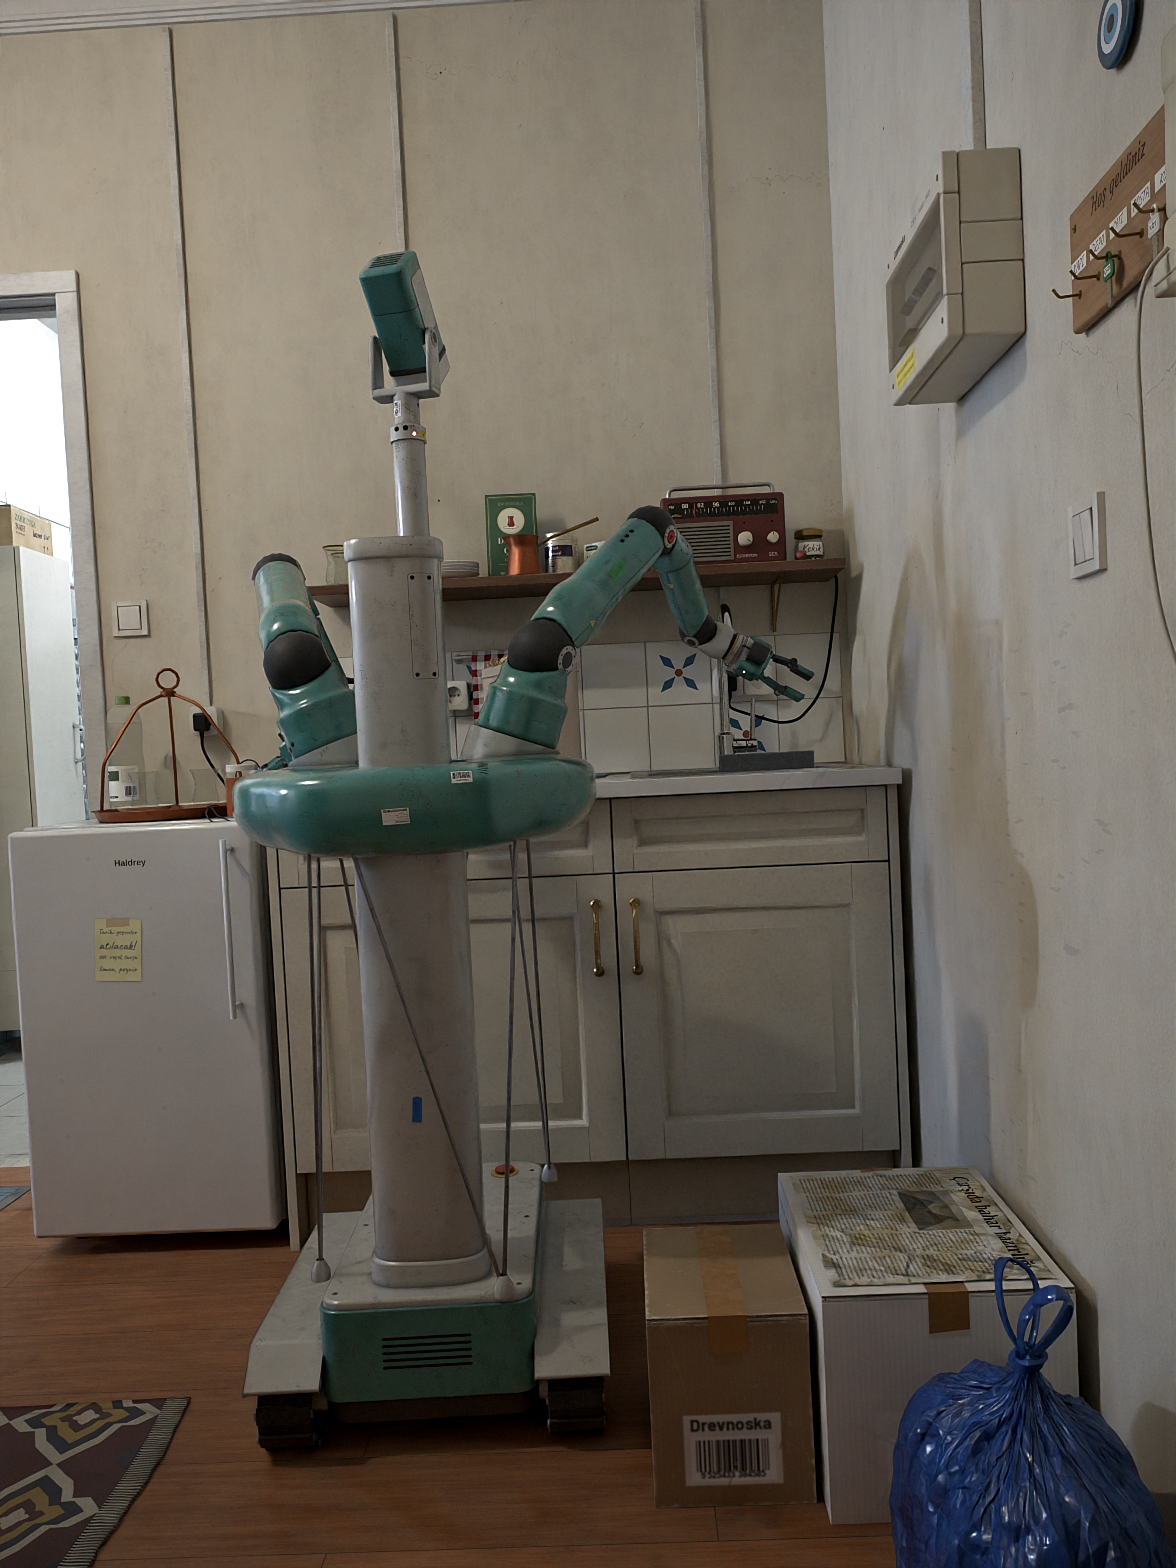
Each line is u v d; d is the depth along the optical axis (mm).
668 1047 2269
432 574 1626
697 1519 1445
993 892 1733
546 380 2738
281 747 2277
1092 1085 1387
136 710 2452
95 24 2722
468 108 2719
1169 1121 1189
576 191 2720
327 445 2756
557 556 2644
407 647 1617
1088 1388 1447
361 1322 1594
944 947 2022
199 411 2761
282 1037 2279
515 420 2743
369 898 1568
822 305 2716
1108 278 1176
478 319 2737
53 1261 2304
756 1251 1637
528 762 1615
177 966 2283
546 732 1837
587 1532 1431
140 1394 1797
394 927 1616
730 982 2255
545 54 2710
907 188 2025
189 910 2278
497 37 2711
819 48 2694
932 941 2102
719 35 2698
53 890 2284
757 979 2253
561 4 2704
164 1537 1460
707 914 2258
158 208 2745
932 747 2038
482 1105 2276
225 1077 2289
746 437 2732
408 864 1613
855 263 2471
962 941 1909
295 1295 1762
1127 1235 1307
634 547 1962
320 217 2737
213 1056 2288
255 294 2747
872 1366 1414
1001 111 1538
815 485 2732
